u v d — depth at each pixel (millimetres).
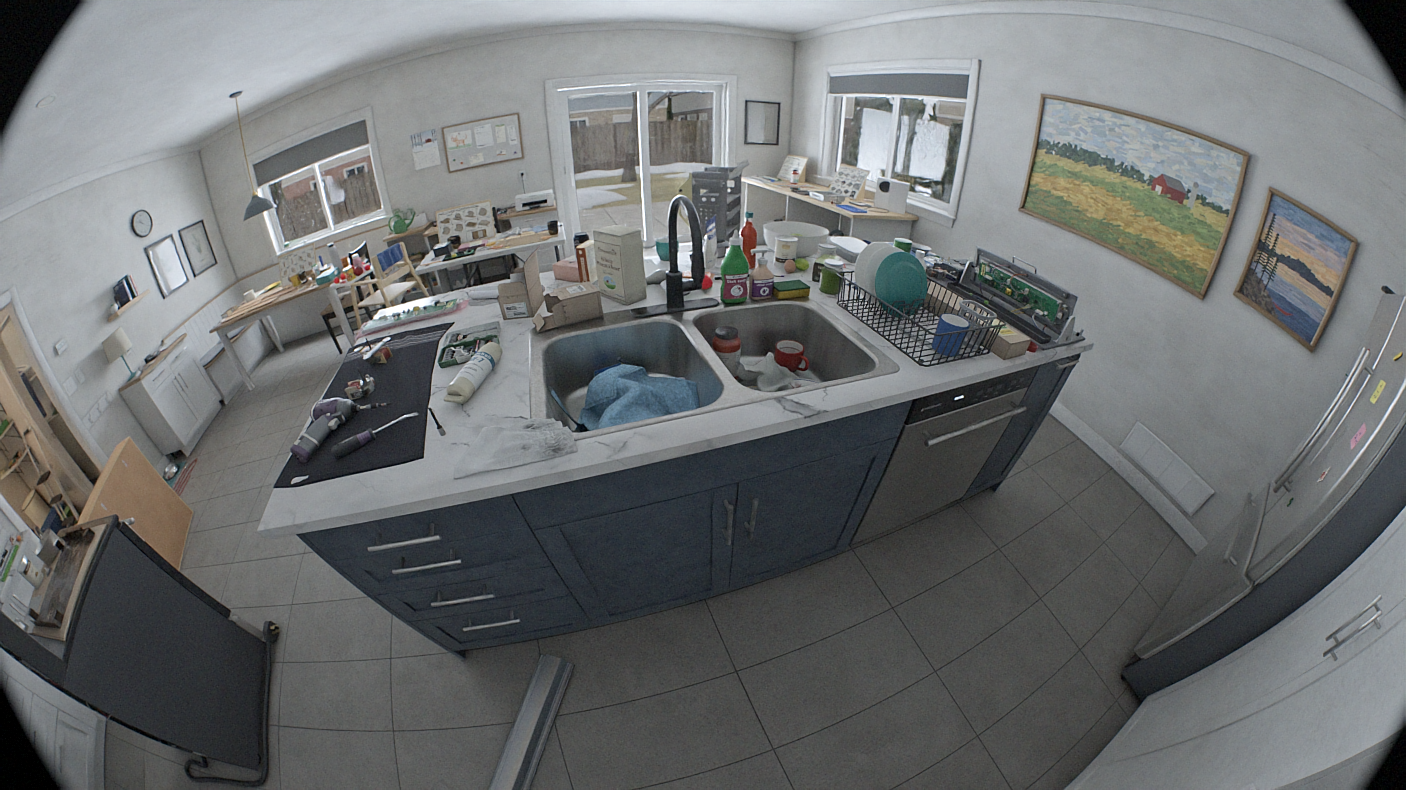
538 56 2794
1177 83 742
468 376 846
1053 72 1368
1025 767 773
